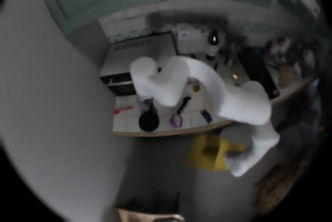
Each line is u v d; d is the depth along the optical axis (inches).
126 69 21.42
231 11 22.66
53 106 9.71
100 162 15.43
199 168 38.35
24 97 4.96
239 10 21.99
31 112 5.61
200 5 22.21
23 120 3.93
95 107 19.96
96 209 5.58
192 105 25.12
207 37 30.24
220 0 20.55
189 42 31.73
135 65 10.49
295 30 21.13
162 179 37.22
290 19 18.20
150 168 41.64
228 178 30.51
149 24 26.25
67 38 13.58
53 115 9.28
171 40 25.01
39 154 4.19
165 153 46.11
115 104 28.03
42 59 8.52
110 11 11.39
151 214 8.89
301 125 14.81
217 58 32.75
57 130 9.13
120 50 25.73
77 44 16.35
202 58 33.59
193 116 23.47
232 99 7.83
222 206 18.71
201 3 21.76
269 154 29.35
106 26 25.04
